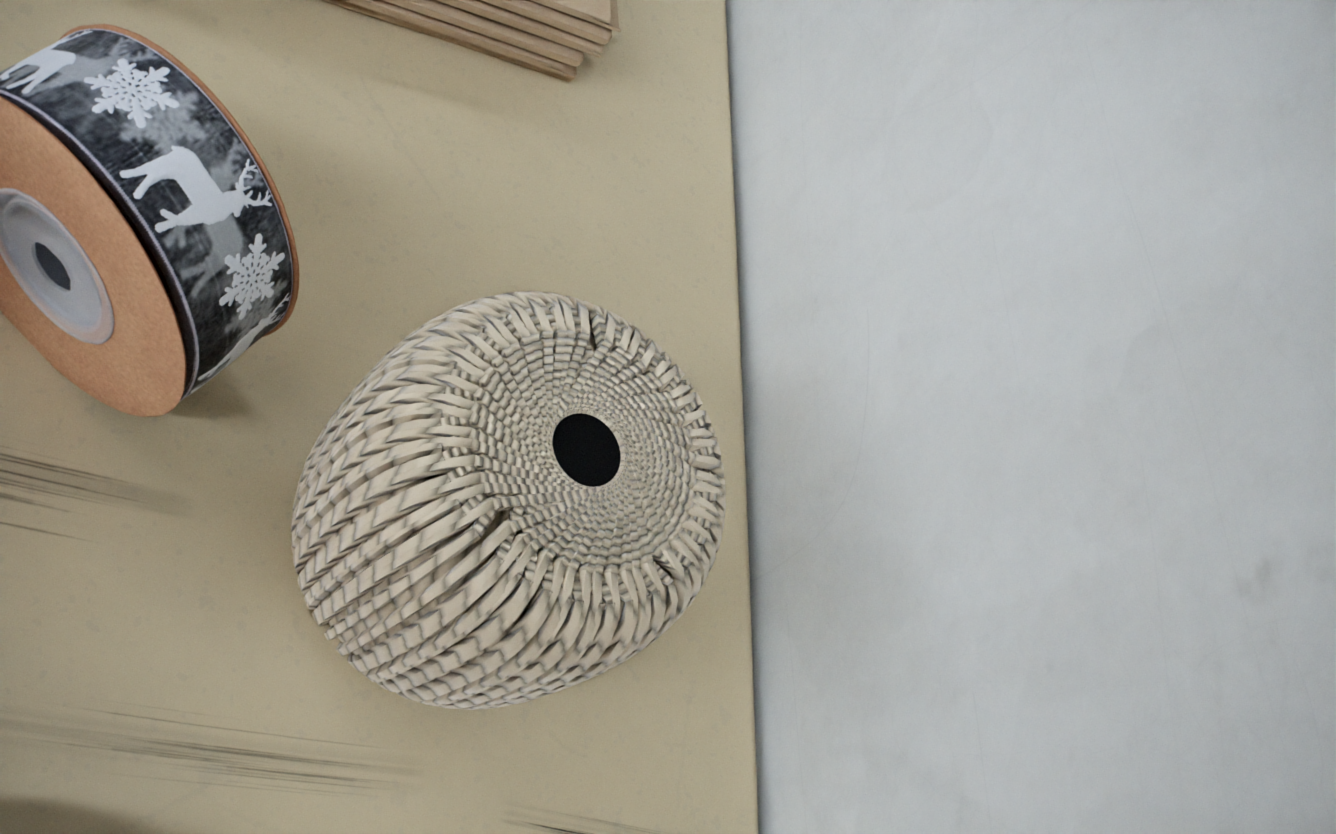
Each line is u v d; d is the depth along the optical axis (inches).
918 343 11.16
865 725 10.55
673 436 8.69
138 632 8.67
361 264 11.02
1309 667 7.11
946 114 11.55
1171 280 8.77
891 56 12.56
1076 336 9.48
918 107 11.96
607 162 13.33
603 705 10.73
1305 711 7.06
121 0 10.56
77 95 7.22
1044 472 9.46
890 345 11.51
